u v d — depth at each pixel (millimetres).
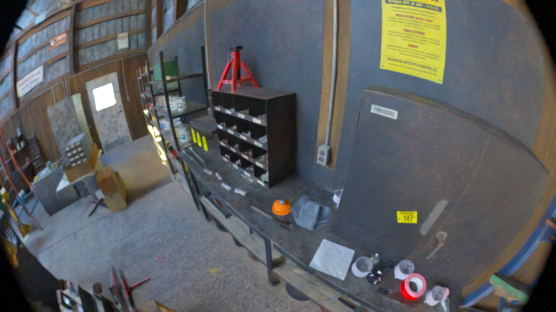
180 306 1034
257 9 910
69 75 2030
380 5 489
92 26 1994
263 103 1023
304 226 840
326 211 909
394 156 481
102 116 3168
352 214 677
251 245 1318
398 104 420
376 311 536
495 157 227
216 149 1582
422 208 451
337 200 911
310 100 947
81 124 1811
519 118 200
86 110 2727
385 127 473
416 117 394
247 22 1010
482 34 227
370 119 499
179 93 2286
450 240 379
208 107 1779
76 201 1829
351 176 622
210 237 1780
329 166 1028
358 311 763
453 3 258
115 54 2927
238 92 1031
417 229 479
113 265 1173
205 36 1374
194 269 1409
